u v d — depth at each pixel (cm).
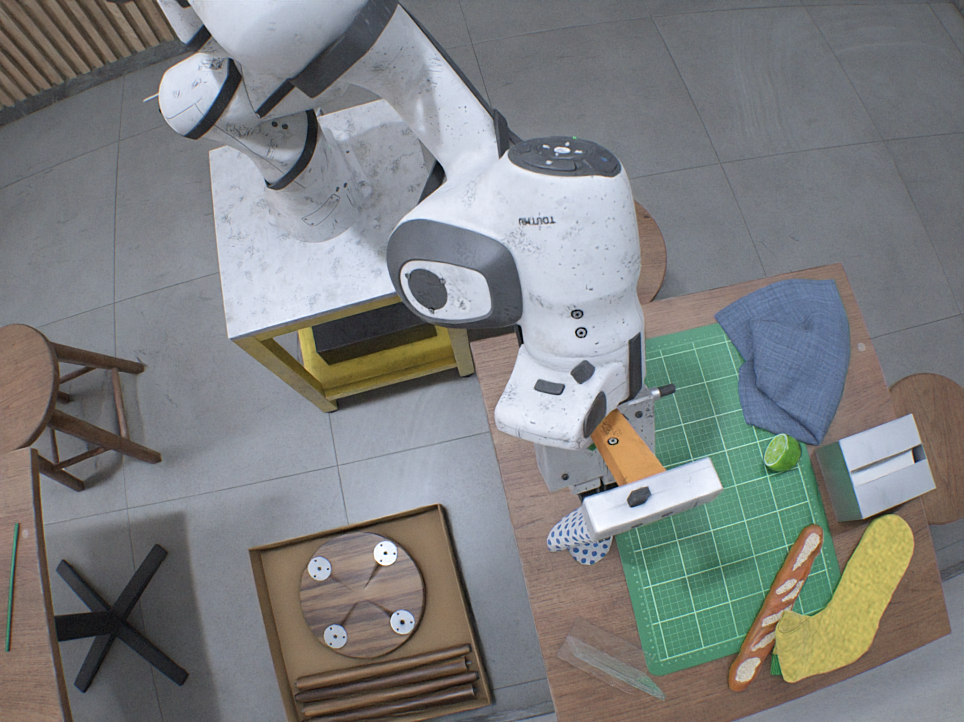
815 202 170.7
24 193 185.5
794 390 86.4
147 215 179.1
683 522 83.8
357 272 103.7
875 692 83.4
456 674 140.7
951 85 182.2
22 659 81.5
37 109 194.9
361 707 140.4
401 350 148.1
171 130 187.4
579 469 52.0
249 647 145.3
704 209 171.1
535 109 182.0
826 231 168.1
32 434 115.5
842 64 184.6
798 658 75.3
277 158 84.0
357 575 146.6
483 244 40.8
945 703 69.2
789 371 85.6
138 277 173.5
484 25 192.1
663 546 83.1
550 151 39.0
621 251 39.6
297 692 141.7
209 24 38.2
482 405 159.1
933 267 164.0
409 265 43.3
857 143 175.9
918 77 183.1
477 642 144.1
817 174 173.2
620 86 183.4
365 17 39.4
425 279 43.3
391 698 138.4
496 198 39.8
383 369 147.0
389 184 107.9
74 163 187.0
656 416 87.8
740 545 82.5
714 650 79.0
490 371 90.8
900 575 79.4
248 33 37.3
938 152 174.6
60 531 154.4
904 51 186.4
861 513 75.8
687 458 86.1
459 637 144.2
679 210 171.3
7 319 172.7
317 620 144.1
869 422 86.2
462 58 188.6
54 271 176.1
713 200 171.8
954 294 161.5
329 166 93.6
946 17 191.3
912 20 190.7
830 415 85.0
